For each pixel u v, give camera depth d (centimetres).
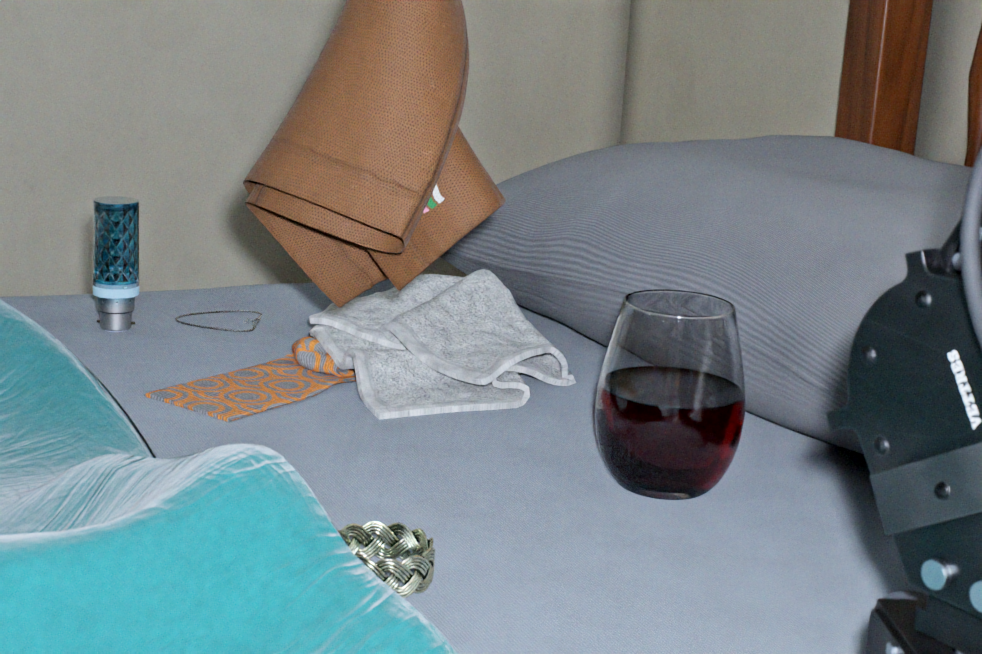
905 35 158.1
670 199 109.1
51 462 86.0
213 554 61.1
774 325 93.2
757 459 95.7
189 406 98.5
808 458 96.4
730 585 77.3
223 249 200.9
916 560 51.4
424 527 82.1
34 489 78.1
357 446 94.0
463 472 90.5
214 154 197.4
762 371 94.2
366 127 82.1
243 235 201.5
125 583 59.0
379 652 59.2
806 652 70.5
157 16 190.4
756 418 103.6
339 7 199.4
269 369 107.5
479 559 78.4
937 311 49.8
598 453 95.0
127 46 189.8
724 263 99.0
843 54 175.3
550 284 115.9
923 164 121.3
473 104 210.2
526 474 90.7
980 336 45.8
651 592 75.8
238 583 61.3
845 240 95.7
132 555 59.3
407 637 59.4
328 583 61.7
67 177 190.7
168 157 195.1
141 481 70.6
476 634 70.0
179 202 197.1
